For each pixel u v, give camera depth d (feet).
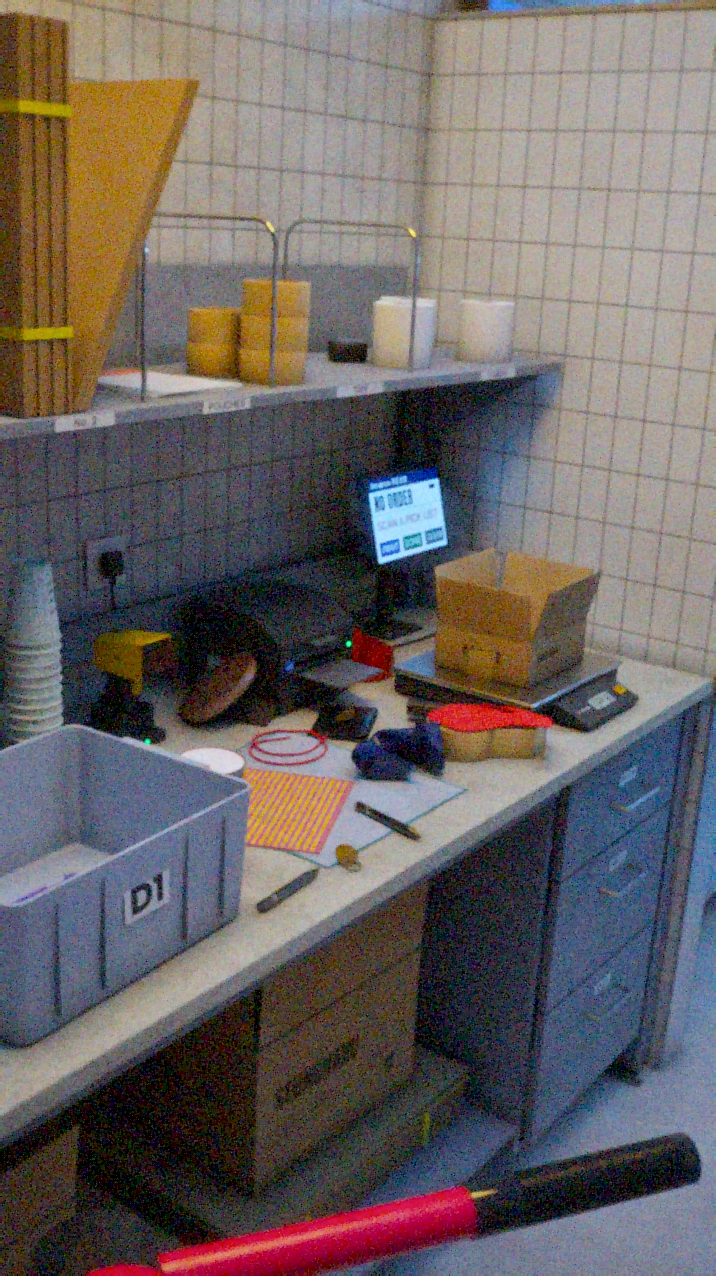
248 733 7.015
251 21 7.171
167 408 5.675
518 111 8.278
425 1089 7.536
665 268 7.931
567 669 7.755
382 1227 2.665
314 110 7.751
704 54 7.499
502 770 6.702
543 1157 8.277
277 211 7.692
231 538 8.018
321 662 7.444
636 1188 2.859
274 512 8.295
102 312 5.314
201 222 7.218
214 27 6.963
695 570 8.247
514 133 8.328
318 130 7.819
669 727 8.074
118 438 7.086
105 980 4.507
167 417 5.687
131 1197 6.757
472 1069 7.838
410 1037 7.476
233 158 7.303
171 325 7.159
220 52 7.040
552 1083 7.843
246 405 6.078
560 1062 7.870
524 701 7.196
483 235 8.624
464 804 6.286
